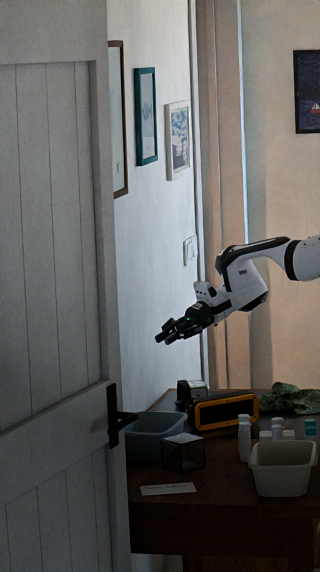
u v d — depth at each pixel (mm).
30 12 2645
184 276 4642
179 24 4692
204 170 5773
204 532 3193
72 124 2840
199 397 4128
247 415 3540
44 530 2655
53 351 2727
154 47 4327
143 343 4063
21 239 2624
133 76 4058
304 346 5818
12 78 2611
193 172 4840
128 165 3969
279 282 5829
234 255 3923
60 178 2783
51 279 2732
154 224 4252
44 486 2665
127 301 3902
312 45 5786
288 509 3101
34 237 2673
